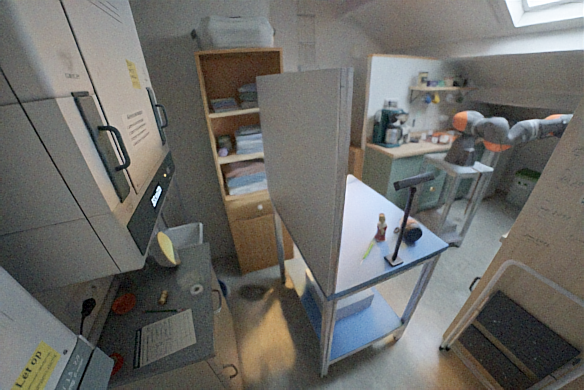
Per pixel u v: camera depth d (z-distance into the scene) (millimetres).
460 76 2185
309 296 1479
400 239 803
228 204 1569
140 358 630
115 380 574
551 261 751
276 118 886
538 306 813
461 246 2088
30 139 267
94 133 329
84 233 353
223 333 1012
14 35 217
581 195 642
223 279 1919
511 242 884
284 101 744
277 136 930
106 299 782
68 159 296
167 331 712
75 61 311
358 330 1241
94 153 332
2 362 227
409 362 1243
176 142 1553
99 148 340
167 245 961
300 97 604
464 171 1635
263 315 1602
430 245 930
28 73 236
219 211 1941
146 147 578
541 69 1709
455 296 1611
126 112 477
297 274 1658
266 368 1273
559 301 742
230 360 995
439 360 1232
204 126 1571
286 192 982
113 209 361
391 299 1650
